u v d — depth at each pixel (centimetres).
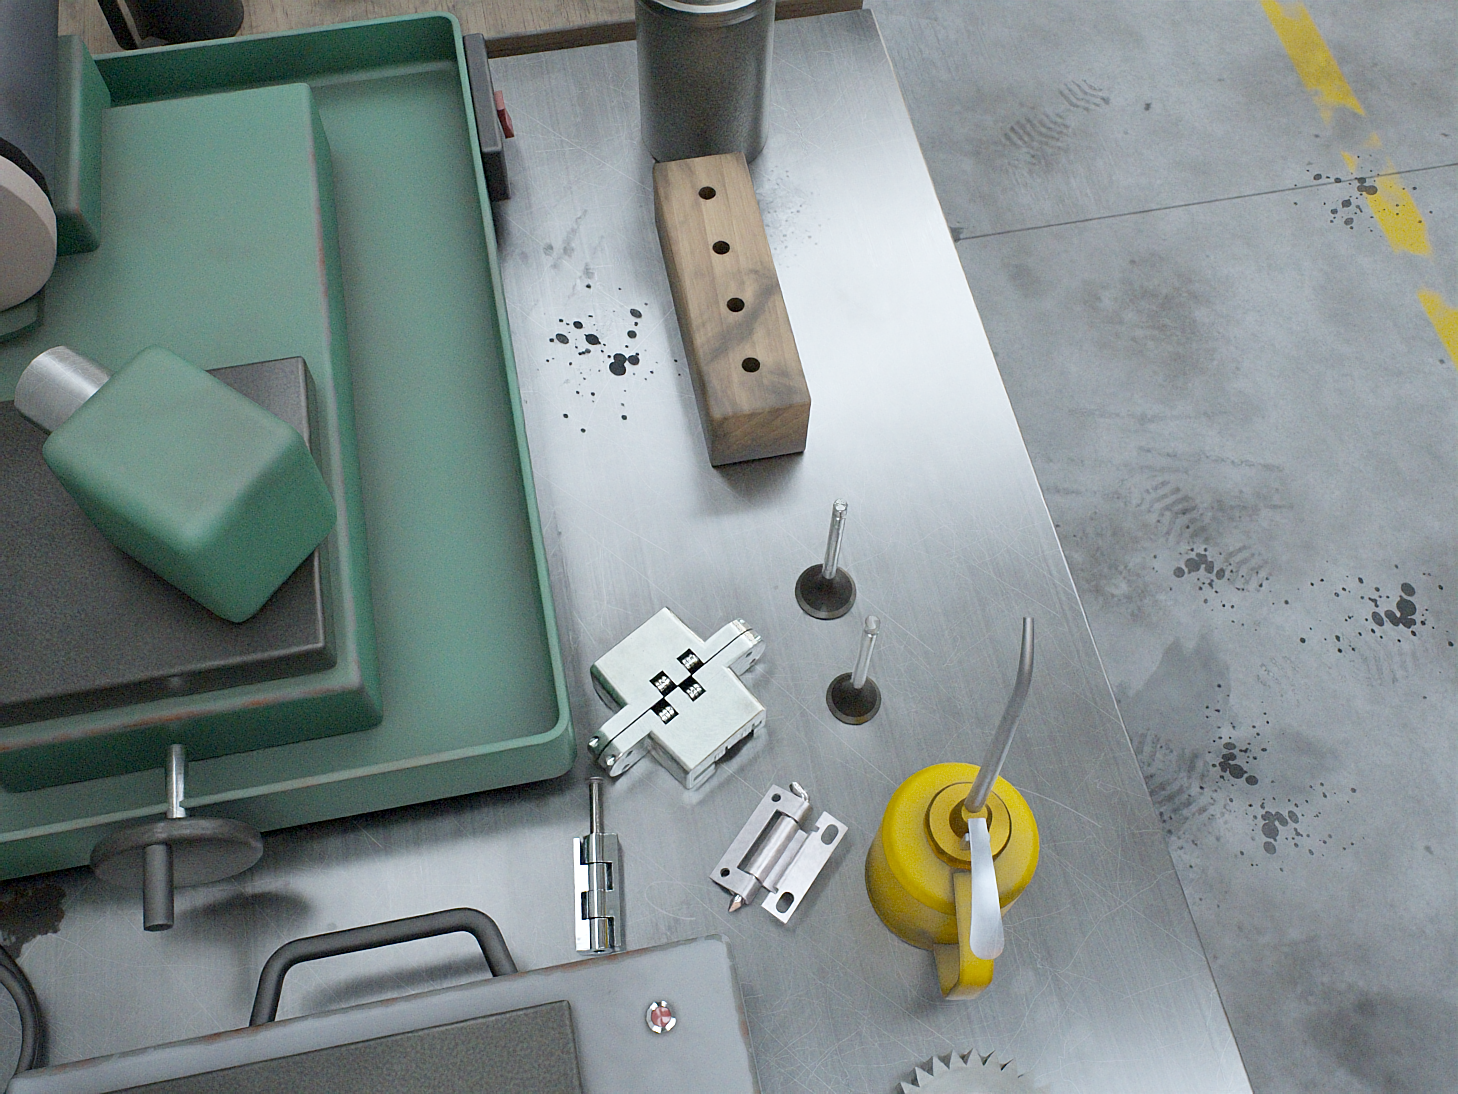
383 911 75.4
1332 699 178.3
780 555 85.8
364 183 95.0
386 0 107.8
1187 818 170.9
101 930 74.8
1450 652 181.6
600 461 88.7
